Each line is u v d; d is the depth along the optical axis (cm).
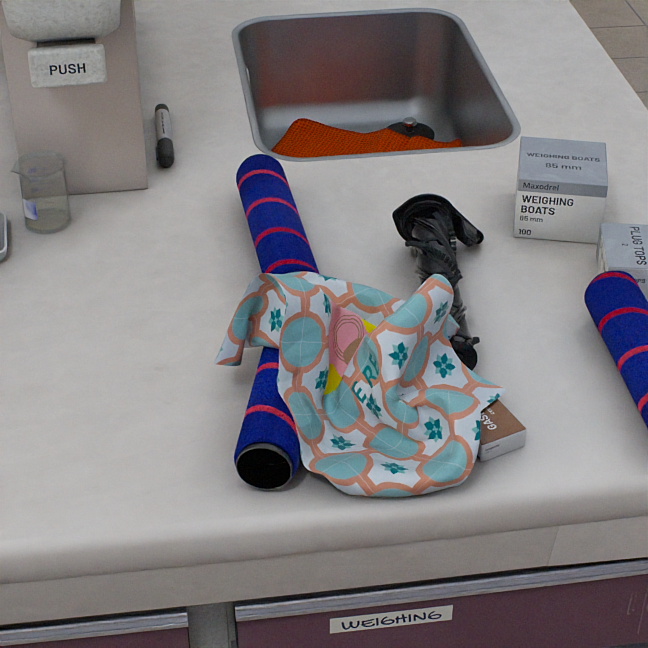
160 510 109.1
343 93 192.4
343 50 189.0
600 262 135.1
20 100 140.3
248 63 186.0
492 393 117.7
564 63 174.8
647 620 126.3
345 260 138.0
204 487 111.3
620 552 117.8
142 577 109.8
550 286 134.6
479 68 174.2
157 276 135.5
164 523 107.9
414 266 137.2
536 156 141.0
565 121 162.1
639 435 116.8
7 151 155.6
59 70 128.3
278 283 114.9
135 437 116.2
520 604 122.1
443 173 152.0
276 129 191.2
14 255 138.4
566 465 113.7
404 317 112.5
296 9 187.7
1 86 168.8
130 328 128.6
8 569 106.6
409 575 115.7
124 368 123.7
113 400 120.1
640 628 126.9
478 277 135.7
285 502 110.0
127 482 111.7
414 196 136.8
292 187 149.3
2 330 128.2
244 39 183.7
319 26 186.6
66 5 124.4
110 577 109.1
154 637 117.3
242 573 111.5
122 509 109.2
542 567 121.7
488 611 122.0
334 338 118.4
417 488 109.1
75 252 138.9
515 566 117.3
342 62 189.9
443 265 129.4
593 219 139.0
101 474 112.4
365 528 109.9
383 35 188.7
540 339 127.6
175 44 178.5
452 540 112.6
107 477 112.1
